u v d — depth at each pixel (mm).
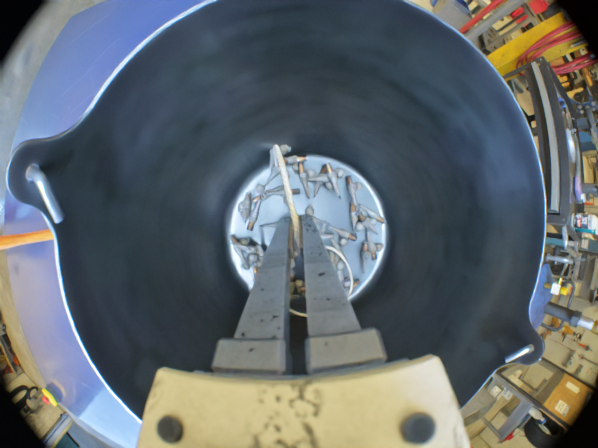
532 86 376
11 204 194
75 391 256
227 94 118
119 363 76
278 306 65
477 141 116
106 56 217
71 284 61
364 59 107
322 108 172
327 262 83
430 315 186
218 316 199
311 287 71
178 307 152
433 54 84
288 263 92
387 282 274
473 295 149
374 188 287
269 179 267
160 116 93
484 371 100
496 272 130
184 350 132
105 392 271
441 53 80
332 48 101
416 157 184
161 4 218
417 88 116
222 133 155
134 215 110
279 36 88
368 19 75
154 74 69
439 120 130
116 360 75
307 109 172
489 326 121
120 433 284
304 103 162
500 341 103
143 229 122
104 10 184
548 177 383
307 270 80
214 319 190
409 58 95
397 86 123
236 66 99
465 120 112
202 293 194
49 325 239
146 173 109
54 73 185
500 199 121
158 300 132
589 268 1136
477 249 153
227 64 95
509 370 1307
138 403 69
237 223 276
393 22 73
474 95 91
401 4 59
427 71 98
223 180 219
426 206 212
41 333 232
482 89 82
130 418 284
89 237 76
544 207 81
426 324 184
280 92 141
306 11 72
